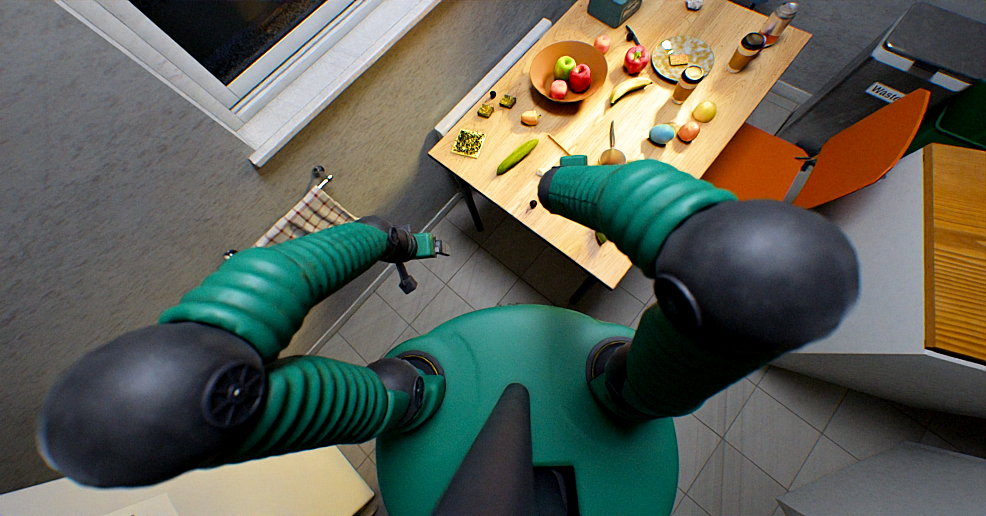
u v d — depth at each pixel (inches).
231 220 35.32
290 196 39.18
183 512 33.84
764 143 51.08
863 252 38.85
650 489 19.59
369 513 54.69
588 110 42.75
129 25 24.76
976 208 32.32
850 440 53.00
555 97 42.75
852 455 52.46
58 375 31.57
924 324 30.71
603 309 63.35
